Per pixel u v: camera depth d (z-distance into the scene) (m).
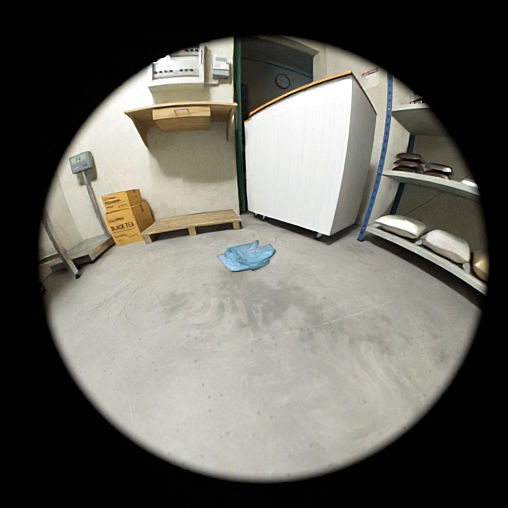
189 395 0.212
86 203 0.801
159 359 0.268
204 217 1.109
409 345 0.270
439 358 0.210
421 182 0.516
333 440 0.141
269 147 0.825
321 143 0.571
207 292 0.481
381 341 0.300
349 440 0.134
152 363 0.256
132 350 0.272
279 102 0.614
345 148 0.501
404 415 0.139
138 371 0.232
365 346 0.296
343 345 0.307
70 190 0.665
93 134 0.563
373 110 0.523
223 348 0.311
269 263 0.648
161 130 0.819
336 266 0.622
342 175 0.566
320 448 0.133
